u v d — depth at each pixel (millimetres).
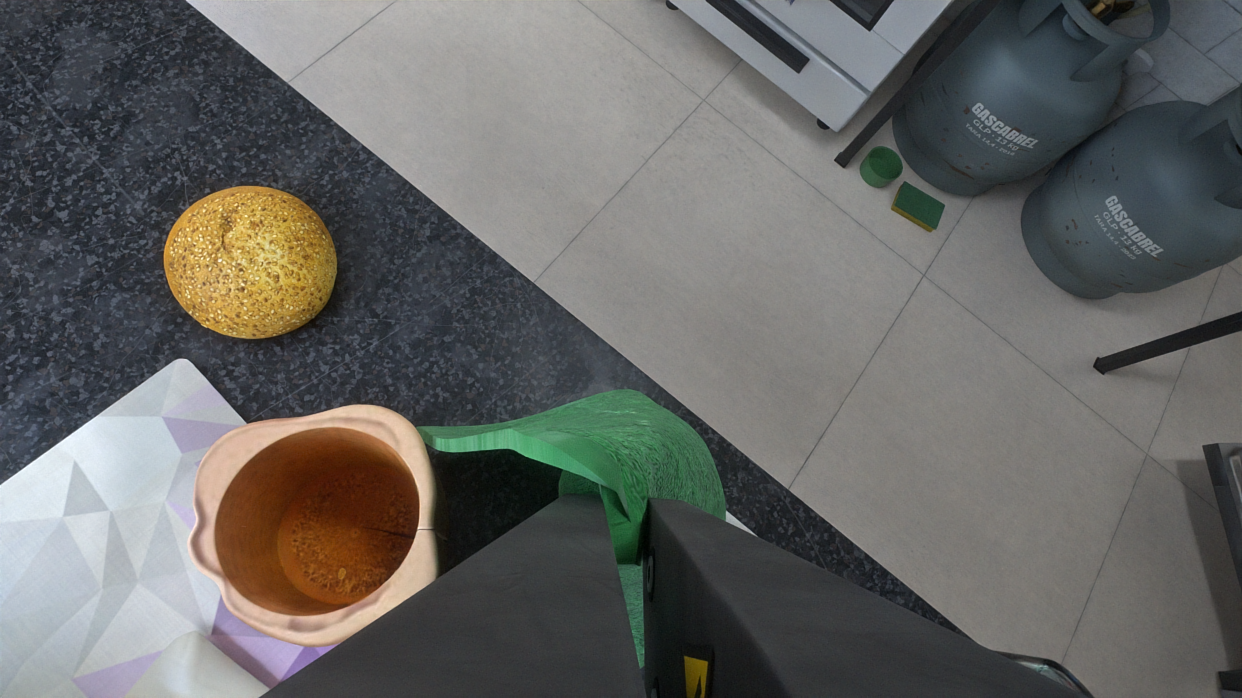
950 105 1422
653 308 1374
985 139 1409
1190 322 1658
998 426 1457
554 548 75
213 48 376
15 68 350
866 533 1324
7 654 275
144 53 367
